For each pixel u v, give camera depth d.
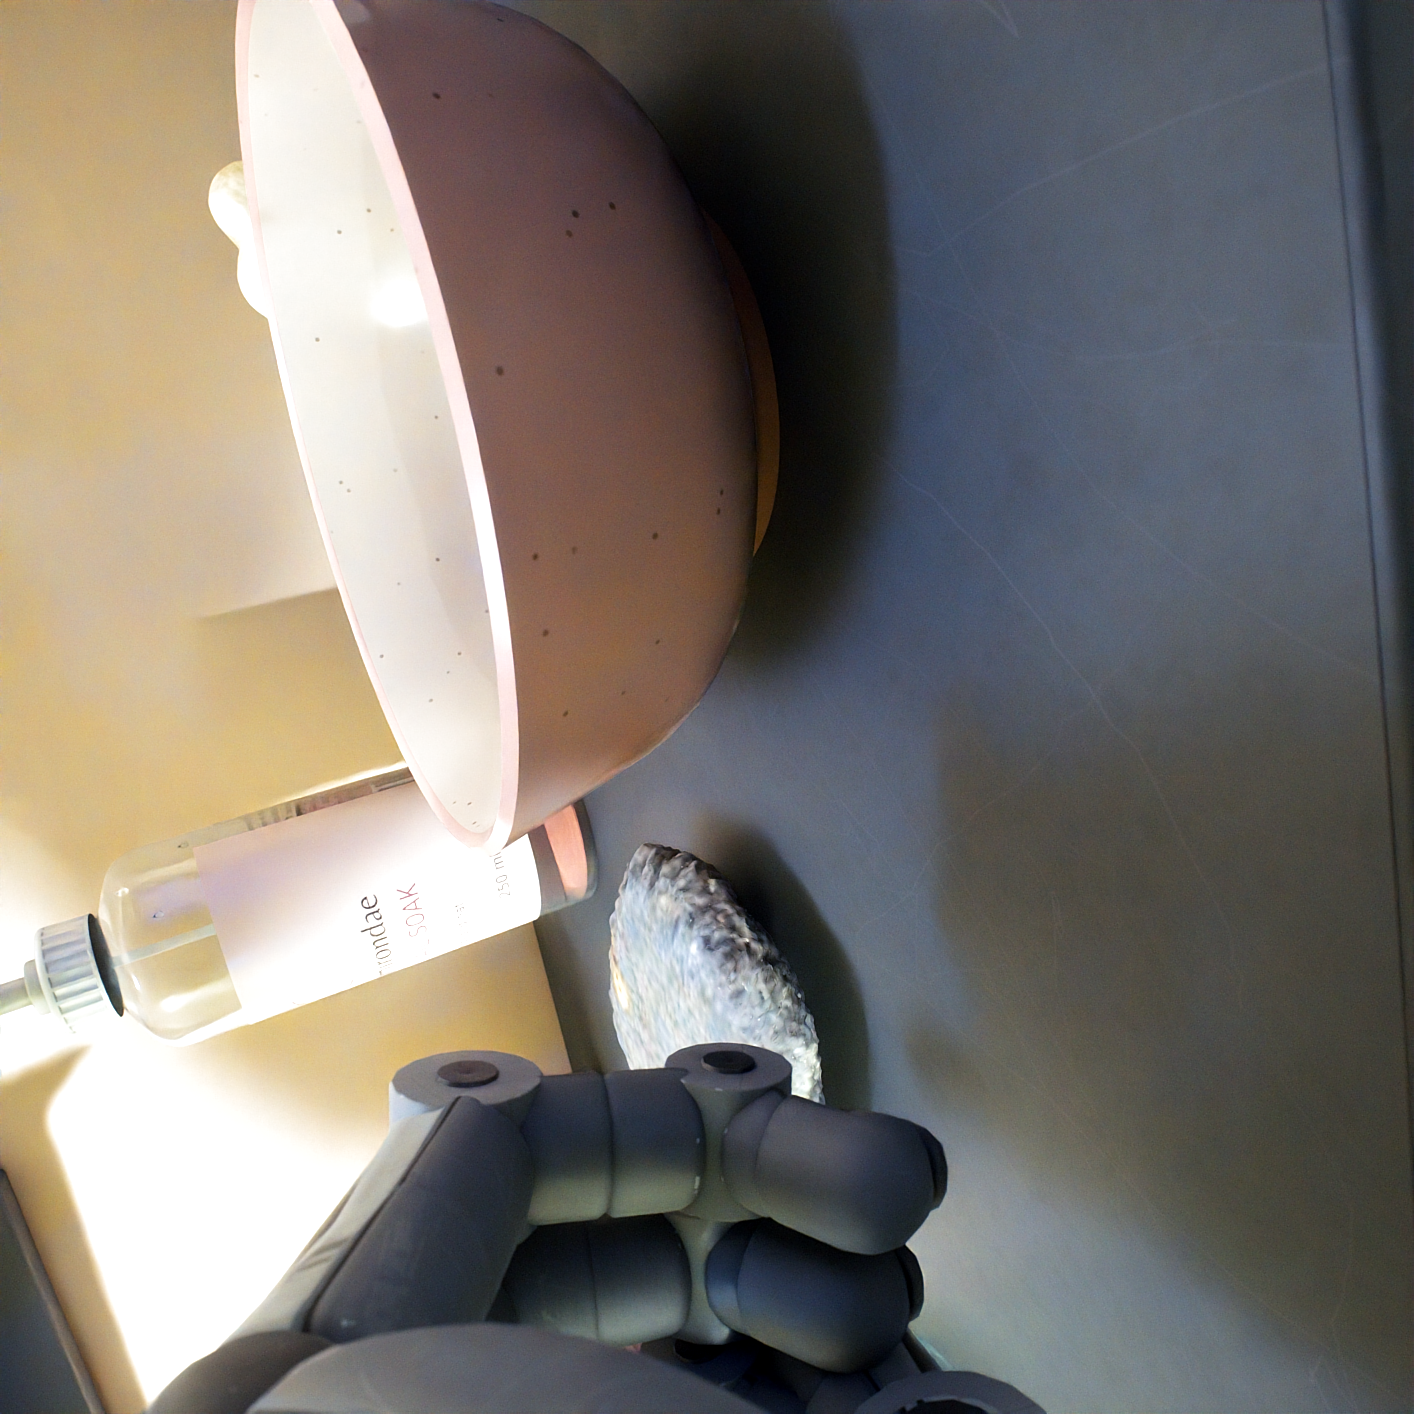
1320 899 0.100
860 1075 0.198
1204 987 0.116
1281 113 0.082
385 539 0.224
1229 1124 0.118
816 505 0.158
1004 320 0.115
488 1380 0.056
